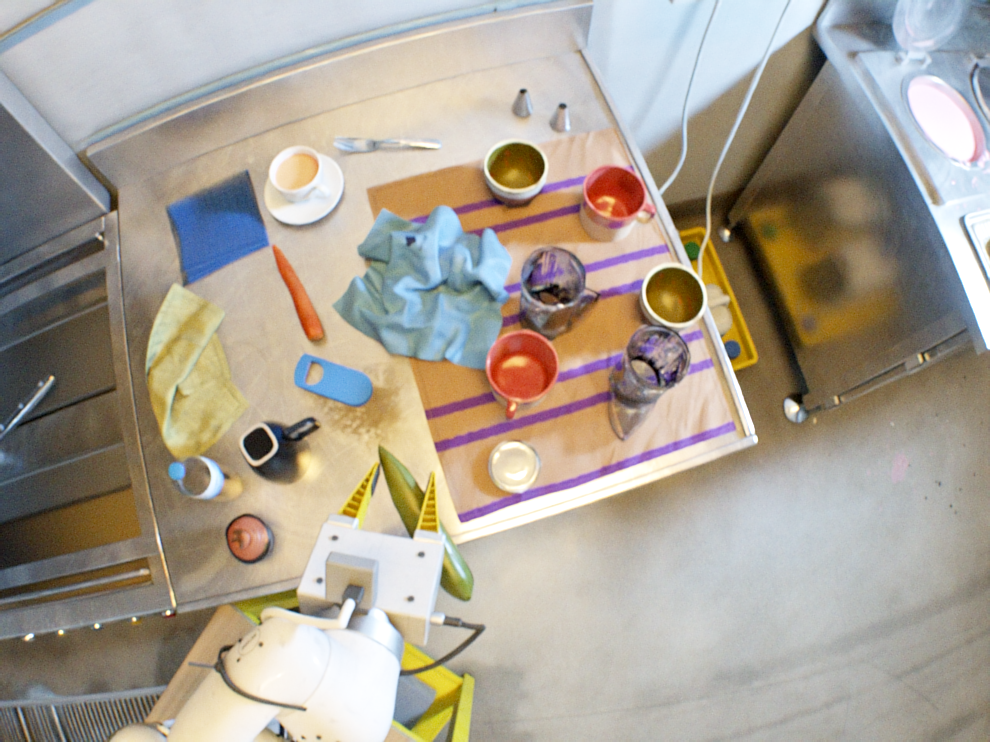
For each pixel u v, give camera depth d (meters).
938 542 1.688
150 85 0.817
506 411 0.818
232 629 0.926
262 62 0.870
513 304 0.923
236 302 0.929
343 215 0.960
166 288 0.936
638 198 0.901
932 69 1.034
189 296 0.927
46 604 0.835
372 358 0.907
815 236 1.425
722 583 1.683
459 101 1.010
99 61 0.724
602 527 1.727
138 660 1.624
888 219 1.128
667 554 1.706
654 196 0.957
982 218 0.969
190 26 0.743
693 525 1.724
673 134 1.442
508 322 0.917
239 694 0.378
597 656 1.642
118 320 0.927
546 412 0.887
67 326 1.028
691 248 1.858
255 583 0.832
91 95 0.777
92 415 0.986
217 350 0.908
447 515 0.856
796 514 1.725
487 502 0.859
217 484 0.765
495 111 1.004
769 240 1.653
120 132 0.875
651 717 1.595
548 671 1.634
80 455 0.967
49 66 0.682
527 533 1.725
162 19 0.708
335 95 0.976
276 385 0.898
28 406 0.940
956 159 0.973
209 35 0.775
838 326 1.439
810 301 1.538
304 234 0.954
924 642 1.610
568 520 1.732
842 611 1.650
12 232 0.897
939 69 1.036
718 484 1.750
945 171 0.968
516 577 1.697
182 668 0.908
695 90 1.276
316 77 0.919
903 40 0.968
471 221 0.955
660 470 0.860
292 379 0.900
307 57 0.896
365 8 0.836
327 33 0.861
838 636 1.632
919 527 1.703
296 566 0.839
